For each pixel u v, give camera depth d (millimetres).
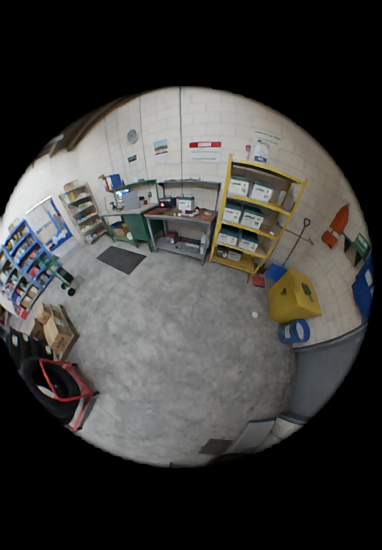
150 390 708
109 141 767
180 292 1495
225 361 899
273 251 1488
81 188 1731
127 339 1059
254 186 745
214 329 1146
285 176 507
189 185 1317
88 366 757
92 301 1371
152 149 942
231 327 1146
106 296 1442
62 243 3273
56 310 1005
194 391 712
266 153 411
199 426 429
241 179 755
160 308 1338
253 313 1233
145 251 2157
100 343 982
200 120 445
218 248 1678
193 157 941
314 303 652
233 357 917
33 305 1110
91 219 2583
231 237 1343
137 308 1332
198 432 372
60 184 1068
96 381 661
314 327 622
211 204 1437
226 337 1073
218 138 618
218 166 941
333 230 446
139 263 1909
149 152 992
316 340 516
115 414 436
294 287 821
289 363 712
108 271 1803
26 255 891
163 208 1594
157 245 1988
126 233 2323
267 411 389
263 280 1571
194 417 512
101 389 611
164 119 479
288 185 668
